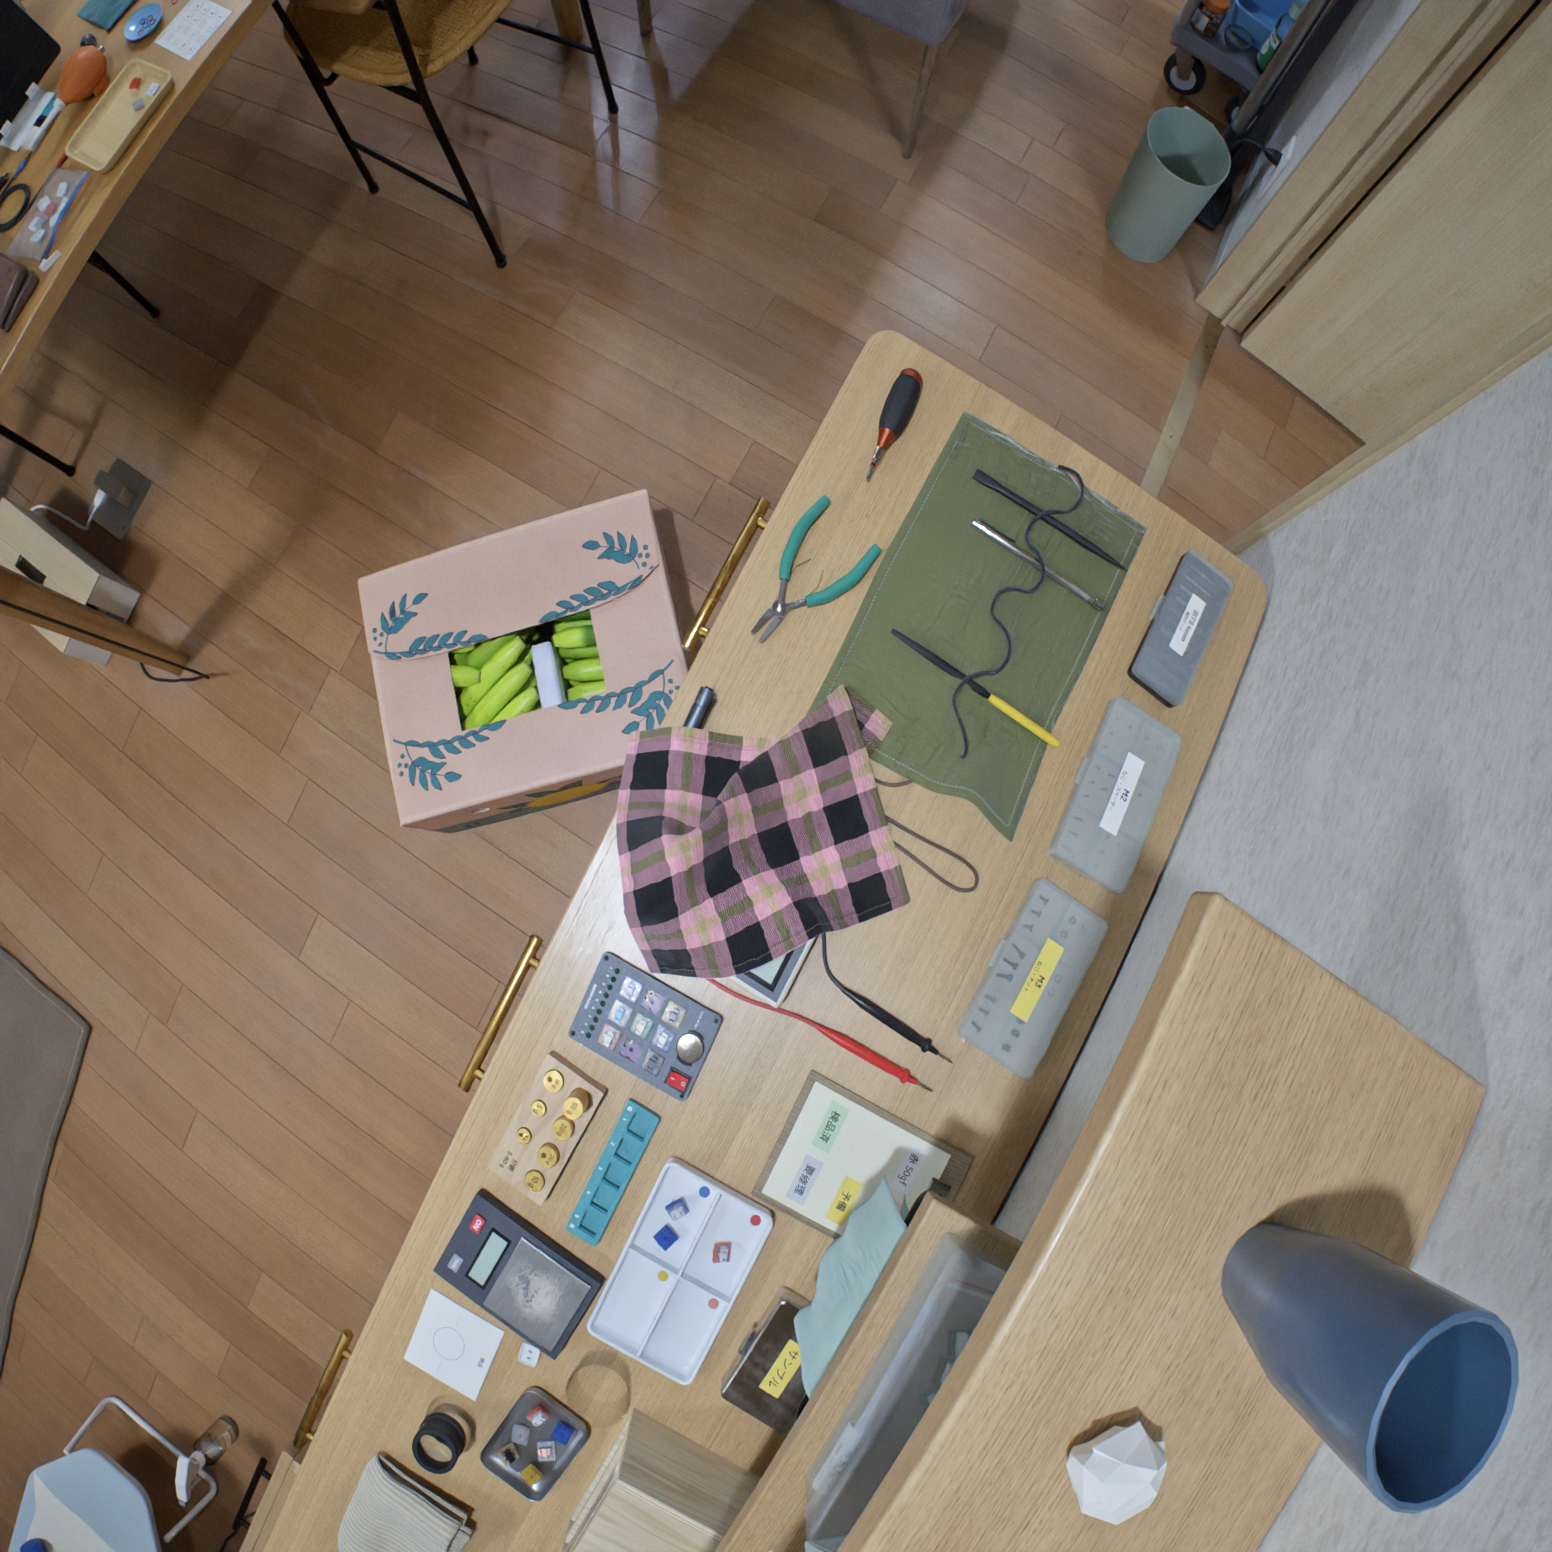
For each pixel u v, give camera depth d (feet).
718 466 4.966
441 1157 4.661
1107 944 2.171
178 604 4.895
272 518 4.937
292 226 5.100
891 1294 1.455
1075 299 5.074
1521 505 1.269
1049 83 5.214
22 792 4.798
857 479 2.258
